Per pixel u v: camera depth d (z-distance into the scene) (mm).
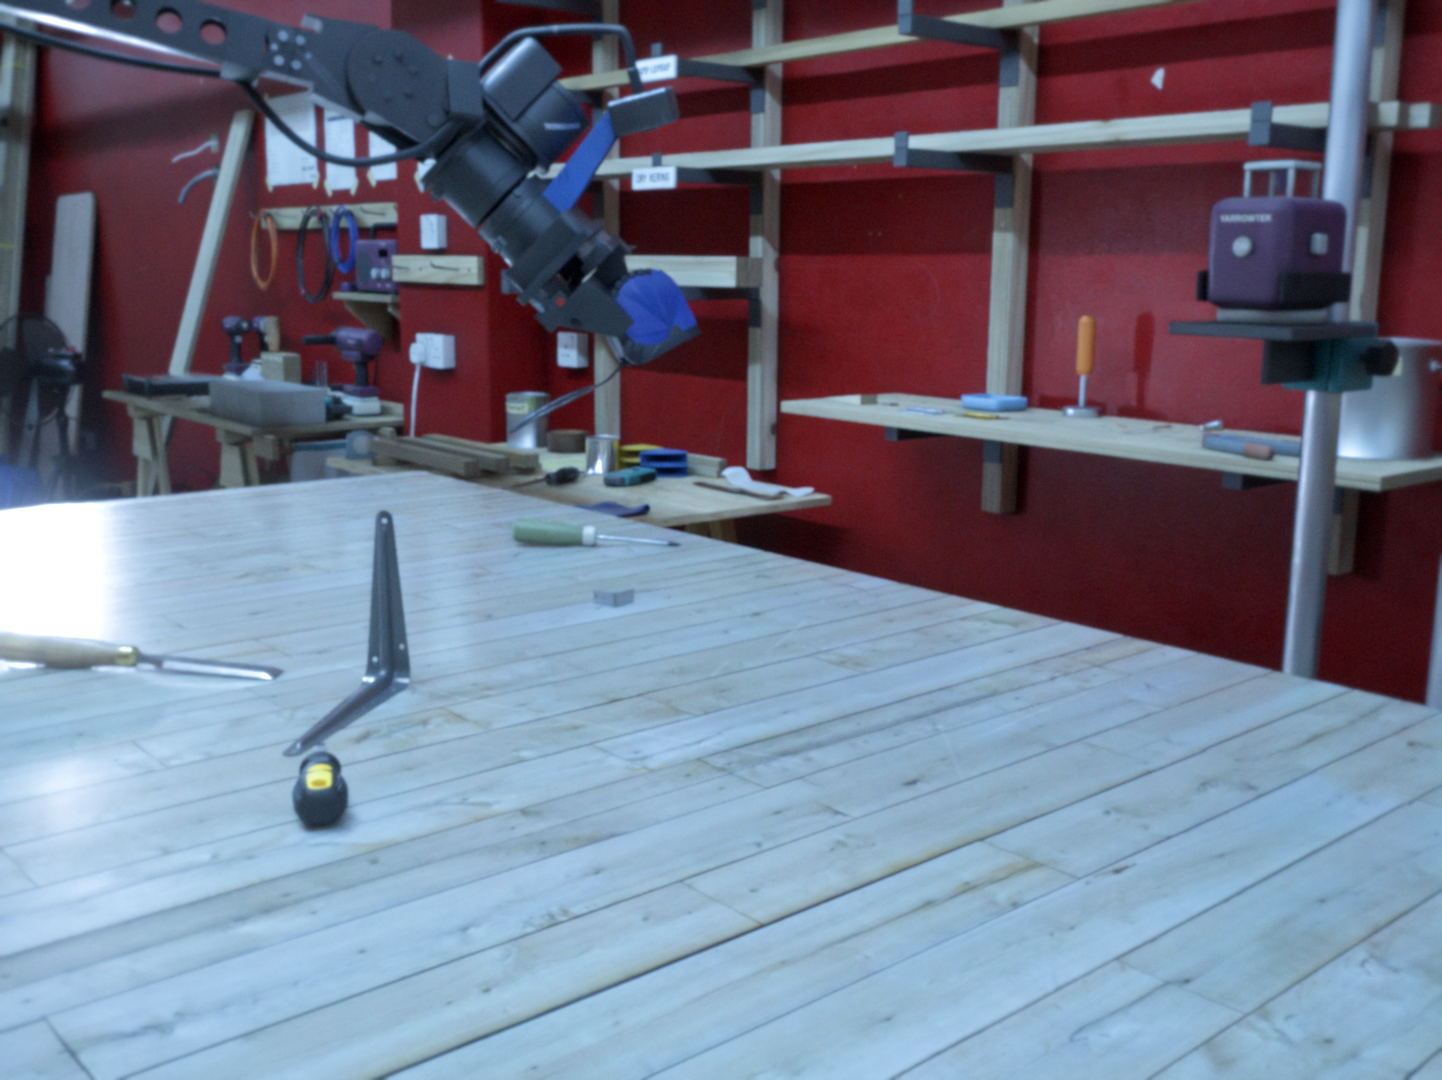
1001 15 2432
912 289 2803
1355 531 2157
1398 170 2051
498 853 856
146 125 6121
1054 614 2619
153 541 1770
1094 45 2422
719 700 1157
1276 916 784
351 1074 623
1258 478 1974
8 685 1176
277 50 936
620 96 3475
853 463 2985
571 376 3776
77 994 688
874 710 1135
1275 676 1241
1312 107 1938
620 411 3619
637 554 1724
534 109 989
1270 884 824
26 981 699
